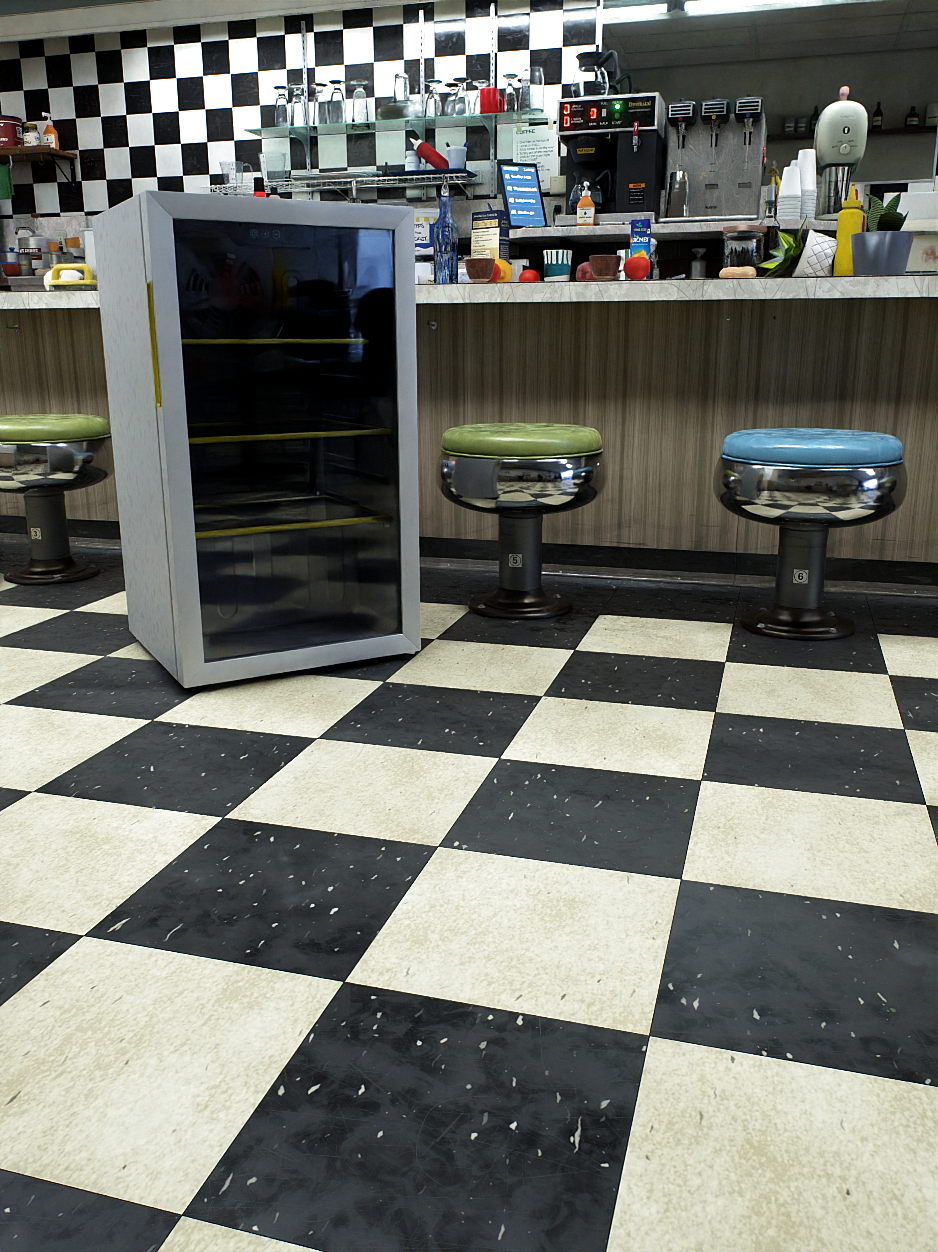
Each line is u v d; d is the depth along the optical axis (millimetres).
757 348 2605
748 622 2352
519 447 2263
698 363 2653
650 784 1527
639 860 1304
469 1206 784
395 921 1169
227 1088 909
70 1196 795
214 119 4954
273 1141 849
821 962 1090
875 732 1725
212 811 1443
